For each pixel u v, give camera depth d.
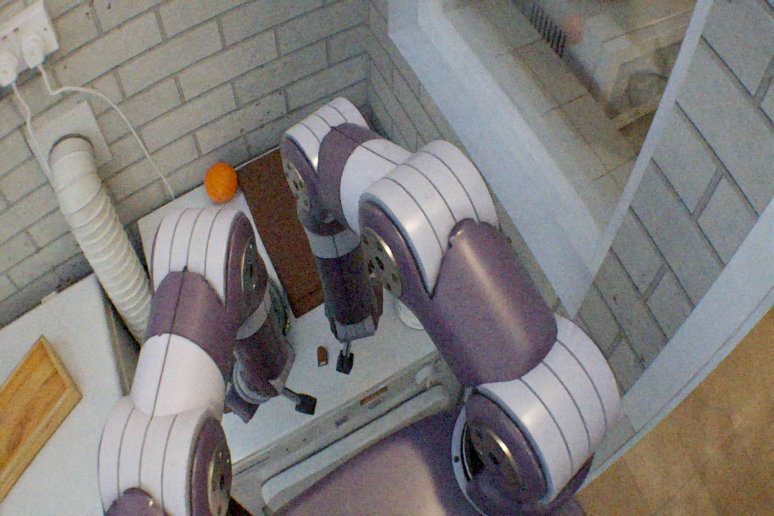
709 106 0.439
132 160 1.134
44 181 1.027
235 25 1.044
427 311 0.426
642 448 1.808
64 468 0.967
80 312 1.124
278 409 1.033
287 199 1.219
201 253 0.449
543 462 0.377
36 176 1.006
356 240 0.679
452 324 0.414
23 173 0.980
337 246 0.662
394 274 0.429
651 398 0.683
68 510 0.929
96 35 0.885
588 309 0.774
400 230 0.412
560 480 0.385
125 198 1.194
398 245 0.411
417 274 0.415
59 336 1.098
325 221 0.579
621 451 0.903
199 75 1.082
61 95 0.922
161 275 0.450
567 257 0.877
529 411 0.381
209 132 1.202
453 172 0.424
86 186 0.958
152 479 0.356
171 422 0.379
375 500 0.508
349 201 0.482
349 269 0.697
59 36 0.838
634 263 0.636
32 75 0.854
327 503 0.507
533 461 0.379
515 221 0.908
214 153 1.253
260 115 1.247
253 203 1.213
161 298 0.437
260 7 1.044
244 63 1.122
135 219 1.255
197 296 0.436
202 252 0.449
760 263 0.435
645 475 1.763
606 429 0.405
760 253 0.432
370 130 0.533
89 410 1.025
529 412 0.381
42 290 1.225
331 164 0.508
